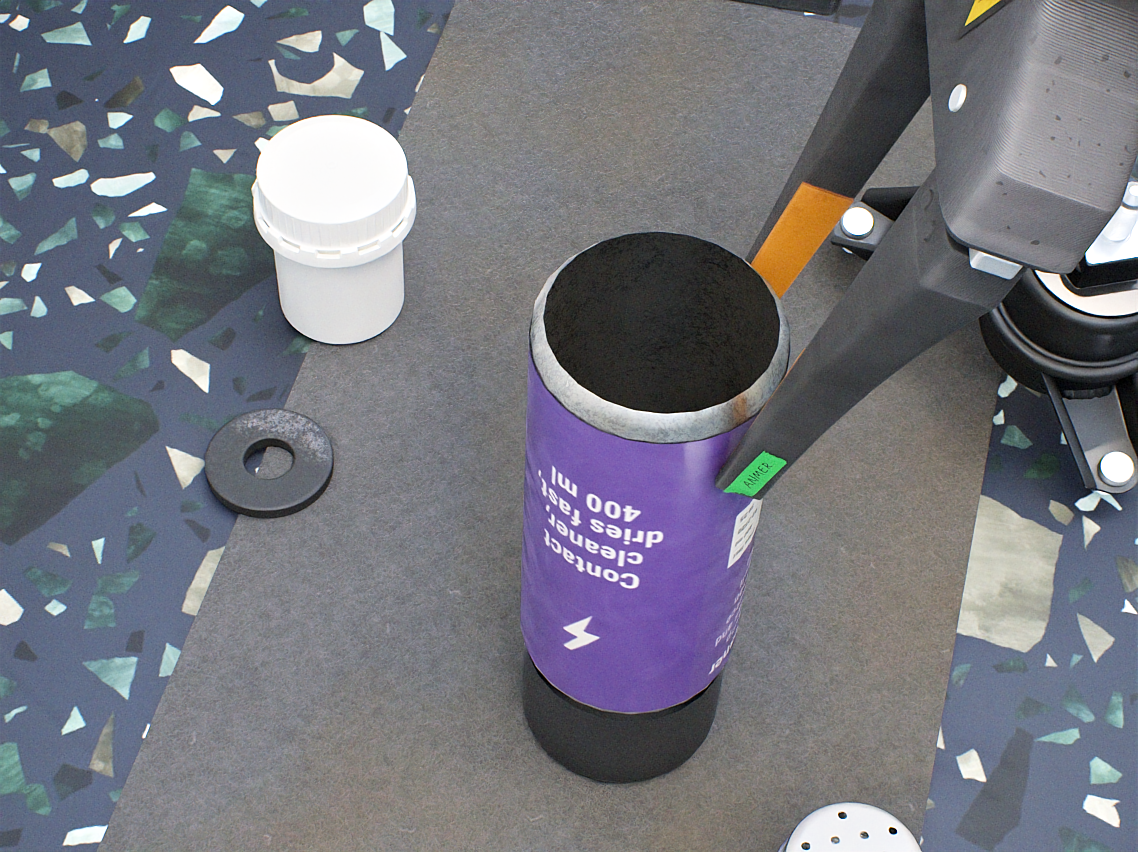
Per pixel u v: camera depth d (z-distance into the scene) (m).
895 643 0.723
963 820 0.689
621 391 0.619
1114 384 0.754
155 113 0.854
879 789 0.691
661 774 0.685
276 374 0.780
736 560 0.595
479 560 0.734
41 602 0.720
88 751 0.688
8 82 0.860
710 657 0.632
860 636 0.724
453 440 0.763
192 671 0.704
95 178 0.832
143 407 0.769
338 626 0.716
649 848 0.675
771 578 0.736
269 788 0.680
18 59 0.868
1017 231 0.424
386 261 0.759
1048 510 0.762
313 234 0.731
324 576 0.728
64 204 0.823
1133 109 0.420
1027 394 0.792
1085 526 0.758
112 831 0.669
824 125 0.536
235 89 0.864
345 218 0.726
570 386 0.530
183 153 0.842
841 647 0.721
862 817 0.587
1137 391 0.741
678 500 0.550
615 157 0.848
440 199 0.831
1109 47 0.417
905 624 0.728
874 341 0.476
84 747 0.689
